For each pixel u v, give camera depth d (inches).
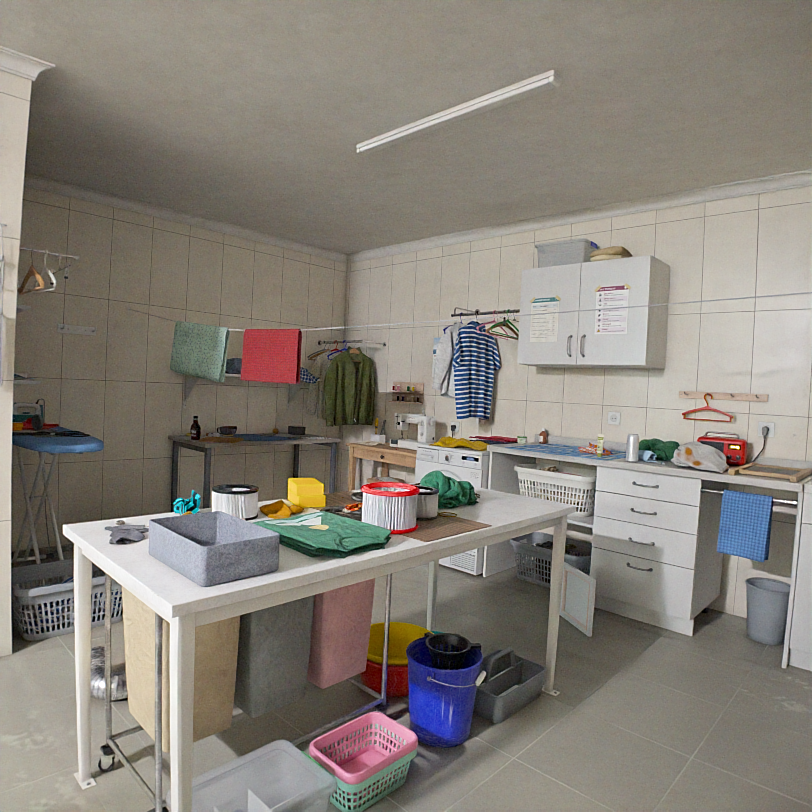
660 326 136.43
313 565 54.82
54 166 136.90
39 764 66.32
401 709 84.92
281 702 69.62
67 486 156.21
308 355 214.91
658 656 105.90
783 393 122.01
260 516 73.73
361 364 205.31
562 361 145.42
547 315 148.55
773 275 123.52
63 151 127.31
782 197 122.15
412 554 62.93
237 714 81.01
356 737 71.34
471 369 164.80
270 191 151.88
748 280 127.13
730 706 88.05
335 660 75.47
